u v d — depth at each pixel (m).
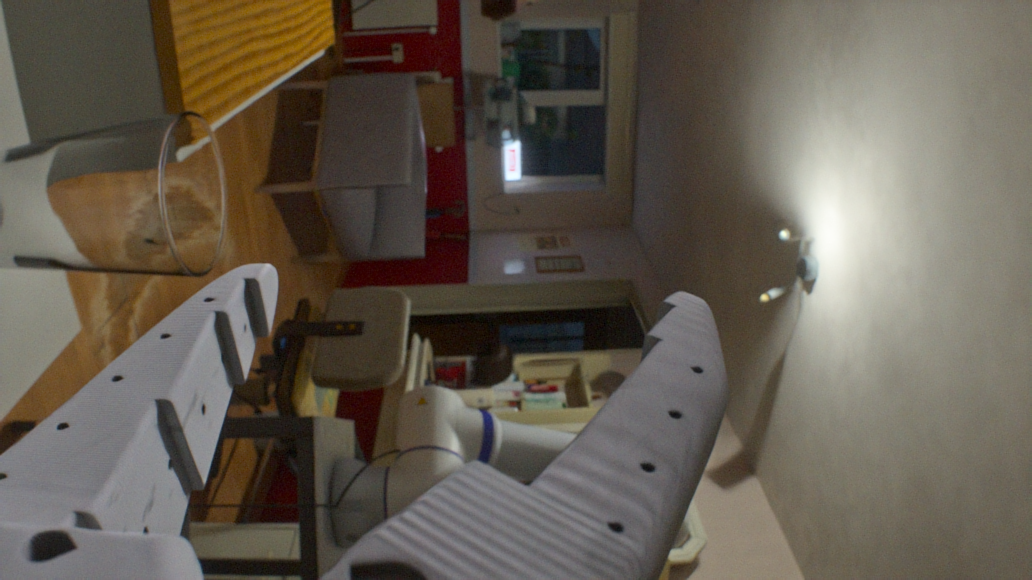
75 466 0.070
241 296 0.105
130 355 0.088
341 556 1.496
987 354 1.508
